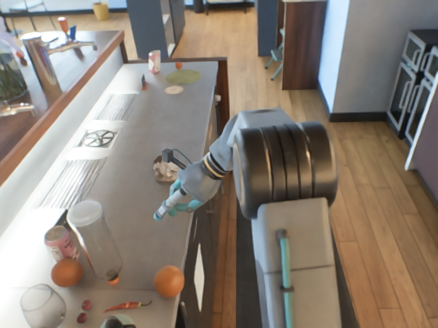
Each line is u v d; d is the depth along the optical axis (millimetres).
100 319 853
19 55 1778
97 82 1777
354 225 2213
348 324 1713
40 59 1383
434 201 2339
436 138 2200
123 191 1220
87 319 855
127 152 1406
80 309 877
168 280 851
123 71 2064
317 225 341
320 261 341
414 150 2488
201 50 4811
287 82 3675
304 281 339
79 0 6517
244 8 6048
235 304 1834
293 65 3557
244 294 1870
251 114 451
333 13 3015
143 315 855
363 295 1835
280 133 350
